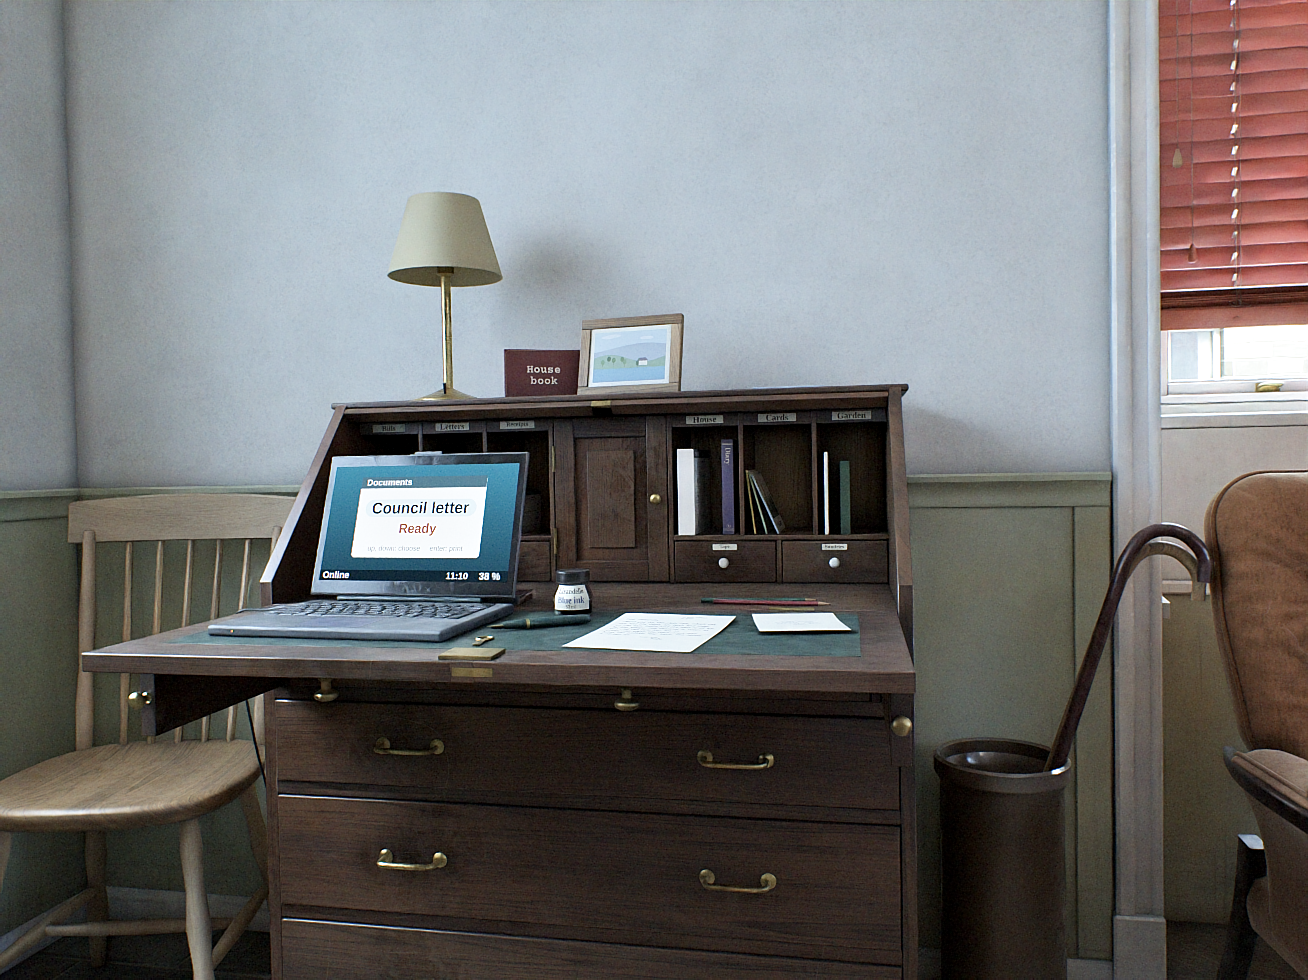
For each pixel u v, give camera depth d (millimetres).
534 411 1630
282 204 2037
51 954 1998
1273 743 1461
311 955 1475
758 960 1342
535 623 1202
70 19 2123
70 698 2107
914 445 1802
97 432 2140
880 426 1767
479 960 1422
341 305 2018
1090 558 1731
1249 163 1925
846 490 1595
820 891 1322
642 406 1591
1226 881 2024
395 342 1997
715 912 1352
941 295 1785
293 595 1532
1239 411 2134
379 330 2003
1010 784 1520
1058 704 1754
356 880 1457
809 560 1596
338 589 1397
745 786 1338
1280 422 1977
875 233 1804
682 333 1702
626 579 1658
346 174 2007
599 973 1387
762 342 1851
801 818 1329
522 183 1934
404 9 1972
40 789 1652
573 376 1770
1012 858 1531
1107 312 1730
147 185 2098
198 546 2086
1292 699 1449
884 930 1307
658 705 1363
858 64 1801
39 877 2020
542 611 1345
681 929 1362
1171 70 1957
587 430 1664
